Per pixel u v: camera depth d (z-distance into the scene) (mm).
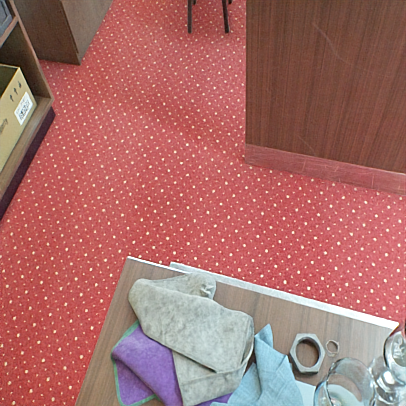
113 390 590
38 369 1437
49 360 1449
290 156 1660
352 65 1289
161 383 569
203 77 2037
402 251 1523
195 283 630
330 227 1594
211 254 1585
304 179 1707
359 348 587
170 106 1966
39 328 1507
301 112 1483
